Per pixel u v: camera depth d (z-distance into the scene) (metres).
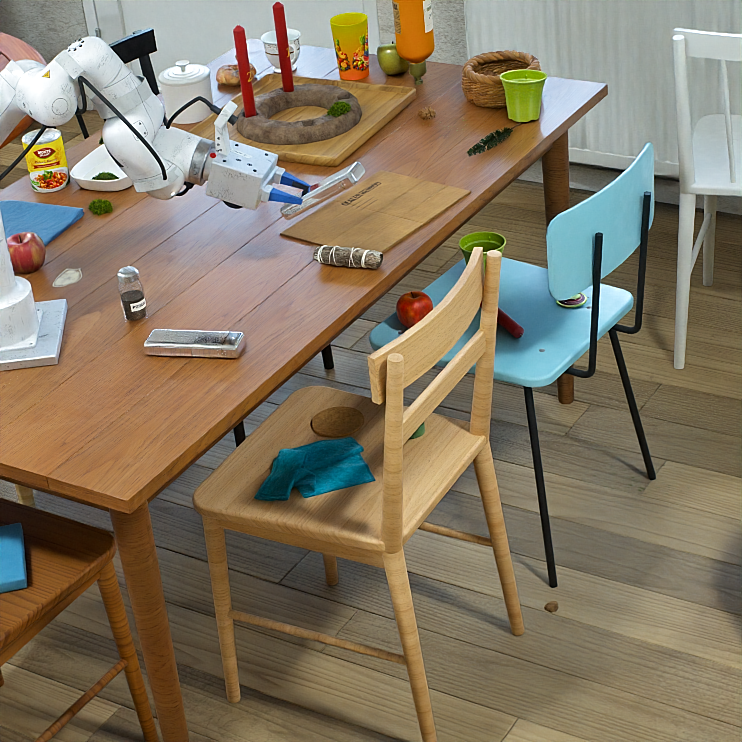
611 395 3.936
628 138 4.590
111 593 2.902
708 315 4.202
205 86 3.587
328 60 3.844
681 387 3.939
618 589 3.342
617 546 3.457
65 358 2.808
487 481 3.077
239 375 2.709
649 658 3.164
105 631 3.381
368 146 3.419
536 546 3.483
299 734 3.080
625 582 3.358
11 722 3.180
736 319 4.173
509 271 3.535
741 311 4.203
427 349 2.691
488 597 3.359
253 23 5.229
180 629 3.365
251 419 3.995
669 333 4.147
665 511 3.542
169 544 3.607
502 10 4.605
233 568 3.516
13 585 2.763
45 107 2.707
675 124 4.495
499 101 3.501
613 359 4.069
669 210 4.703
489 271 2.856
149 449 2.551
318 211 3.178
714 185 3.784
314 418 3.116
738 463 3.662
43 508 3.765
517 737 3.021
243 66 3.457
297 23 5.142
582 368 4.048
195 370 2.735
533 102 3.413
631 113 4.553
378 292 2.935
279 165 3.382
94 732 3.137
